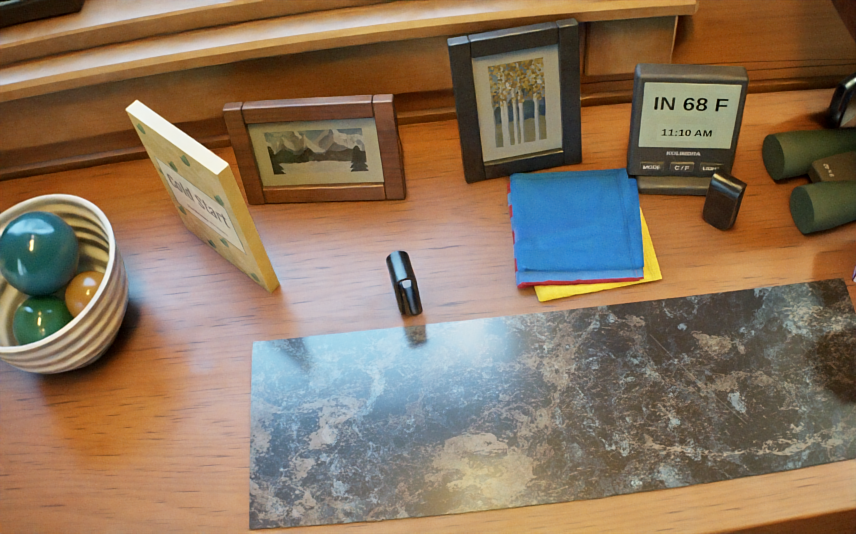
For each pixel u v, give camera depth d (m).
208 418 0.802
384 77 0.903
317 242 0.902
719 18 0.884
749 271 0.846
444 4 0.833
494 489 0.745
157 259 0.906
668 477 0.738
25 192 0.975
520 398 0.790
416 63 0.890
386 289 0.865
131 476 0.774
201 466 0.776
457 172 0.938
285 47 0.831
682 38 0.907
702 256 0.860
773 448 0.743
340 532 0.736
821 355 0.788
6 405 0.822
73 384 0.831
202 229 0.879
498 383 0.800
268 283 0.859
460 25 0.827
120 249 0.917
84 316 0.739
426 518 0.738
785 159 0.868
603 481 0.741
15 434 0.804
